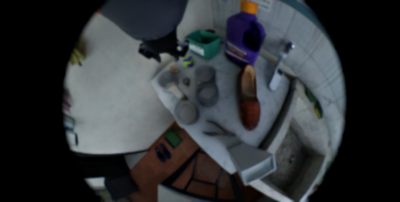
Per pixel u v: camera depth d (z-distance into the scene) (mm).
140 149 854
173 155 1029
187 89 350
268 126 255
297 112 281
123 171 773
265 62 348
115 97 302
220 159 247
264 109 278
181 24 322
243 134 264
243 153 163
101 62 144
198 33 376
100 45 95
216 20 393
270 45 291
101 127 264
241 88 291
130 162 1018
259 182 166
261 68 339
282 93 284
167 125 1034
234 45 276
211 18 392
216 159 249
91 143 174
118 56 206
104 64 163
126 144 570
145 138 805
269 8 125
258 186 160
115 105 323
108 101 269
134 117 510
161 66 445
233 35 240
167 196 177
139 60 311
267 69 333
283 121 225
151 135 874
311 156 192
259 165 97
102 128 274
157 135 996
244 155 150
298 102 250
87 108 140
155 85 388
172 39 122
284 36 187
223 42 431
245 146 207
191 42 341
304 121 248
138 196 692
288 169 281
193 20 341
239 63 333
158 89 376
